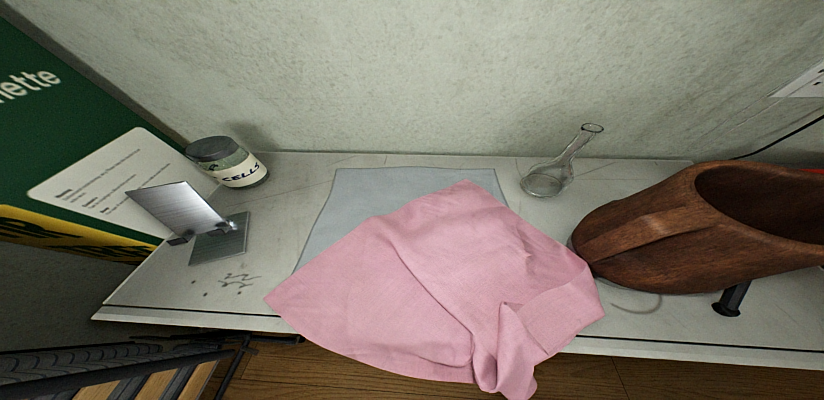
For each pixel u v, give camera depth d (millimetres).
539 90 340
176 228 293
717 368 776
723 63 292
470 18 264
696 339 235
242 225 344
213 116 424
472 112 382
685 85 320
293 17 273
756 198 198
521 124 399
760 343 231
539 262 294
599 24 262
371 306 262
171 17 281
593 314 238
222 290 280
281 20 277
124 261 554
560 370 782
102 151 354
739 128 380
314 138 462
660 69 303
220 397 682
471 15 261
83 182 334
